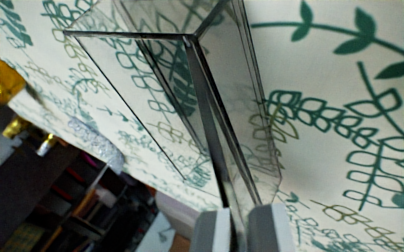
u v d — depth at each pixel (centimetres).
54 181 239.7
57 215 272.7
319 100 17.7
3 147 246.2
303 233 39.9
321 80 16.3
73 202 279.0
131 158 53.9
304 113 19.3
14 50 37.4
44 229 252.1
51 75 38.2
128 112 35.3
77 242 303.8
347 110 17.2
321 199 28.6
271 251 5.1
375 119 16.7
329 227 33.5
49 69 36.7
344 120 18.0
